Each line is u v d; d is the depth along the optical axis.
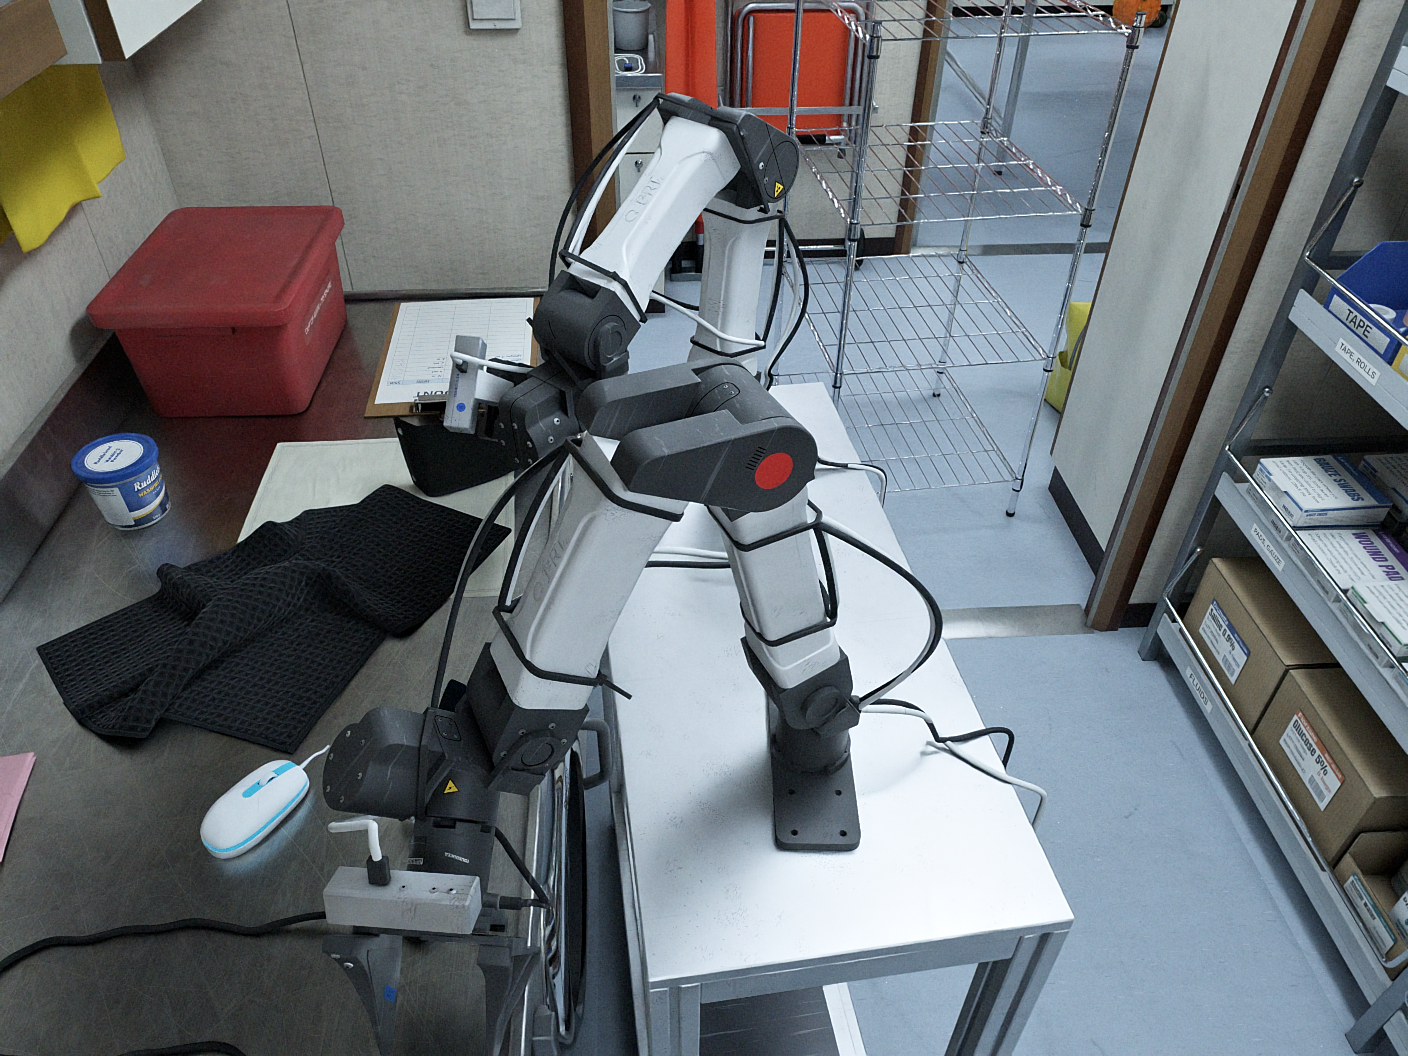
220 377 1.336
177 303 1.278
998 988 0.859
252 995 0.774
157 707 0.959
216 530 1.196
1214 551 2.241
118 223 1.425
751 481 0.615
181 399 1.357
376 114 1.548
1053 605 2.429
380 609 1.076
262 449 1.322
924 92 3.516
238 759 0.943
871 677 0.983
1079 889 1.858
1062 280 3.755
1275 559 1.800
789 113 2.521
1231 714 2.012
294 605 1.071
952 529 2.647
